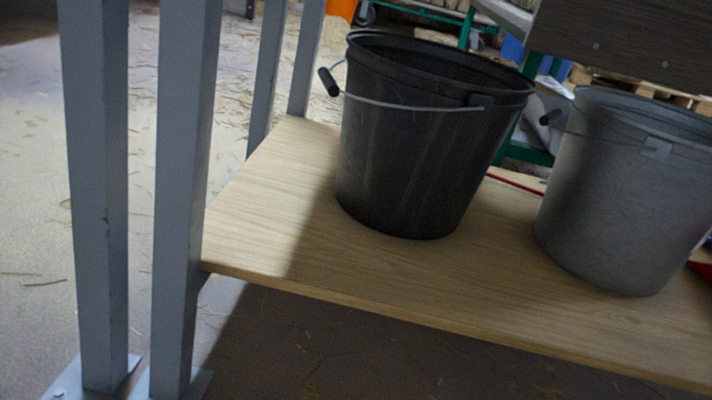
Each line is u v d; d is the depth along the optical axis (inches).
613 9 41.74
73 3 15.20
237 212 25.86
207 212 25.19
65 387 23.53
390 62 22.35
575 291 26.81
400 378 29.30
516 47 111.68
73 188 18.35
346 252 24.93
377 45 30.10
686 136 30.88
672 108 31.42
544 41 43.44
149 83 64.08
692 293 29.82
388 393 28.09
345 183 27.89
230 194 27.34
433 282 24.38
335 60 102.57
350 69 25.53
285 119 40.07
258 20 122.59
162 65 16.24
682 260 26.73
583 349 22.45
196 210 19.35
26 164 40.27
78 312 21.28
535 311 24.23
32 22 75.88
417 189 25.41
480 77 30.80
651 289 27.67
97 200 18.50
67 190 38.38
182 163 17.86
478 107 22.04
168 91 16.64
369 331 32.28
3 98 50.10
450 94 22.32
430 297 23.22
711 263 34.49
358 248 25.52
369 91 24.11
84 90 16.50
